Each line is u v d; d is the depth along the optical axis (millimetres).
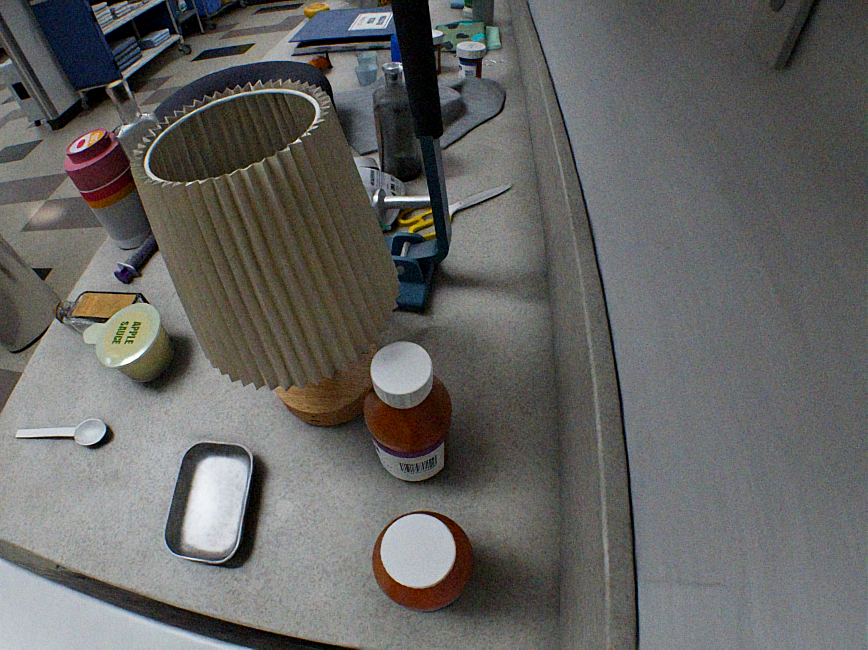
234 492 325
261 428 360
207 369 395
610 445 242
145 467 336
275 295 202
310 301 216
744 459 131
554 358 394
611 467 234
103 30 2472
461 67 678
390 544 182
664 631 162
